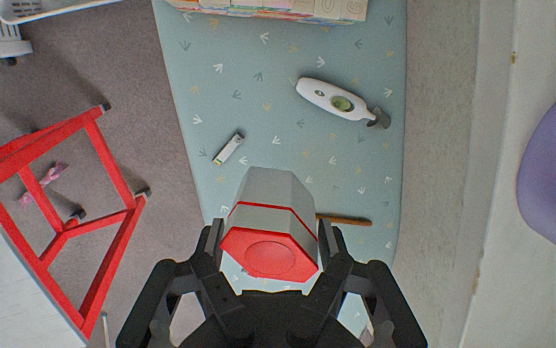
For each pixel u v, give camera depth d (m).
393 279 0.166
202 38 0.409
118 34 1.125
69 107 1.193
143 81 1.205
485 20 0.123
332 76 0.455
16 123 1.178
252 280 0.576
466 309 0.171
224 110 0.450
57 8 1.049
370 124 0.487
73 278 1.490
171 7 0.389
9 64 1.056
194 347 0.131
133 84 1.203
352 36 0.438
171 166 1.353
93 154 1.280
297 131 0.479
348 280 0.179
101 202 1.365
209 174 0.484
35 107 1.170
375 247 0.591
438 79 0.444
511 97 0.120
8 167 0.595
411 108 0.531
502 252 0.154
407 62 0.515
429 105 0.479
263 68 0.436
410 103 0.531
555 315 0.191
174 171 1.364
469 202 0.157
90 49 1.128
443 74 0.431
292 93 0.456
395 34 0.445
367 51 0.449
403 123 0.502
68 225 1.217
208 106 0.444
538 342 0.201
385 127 0.478
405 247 0.642
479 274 0.158
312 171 0.509
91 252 1.451
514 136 0.128
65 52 1.115
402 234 0.646
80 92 1.180
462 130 0.415
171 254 1.522
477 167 0.147
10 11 0.873
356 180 0.529
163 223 1.451
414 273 0.620
